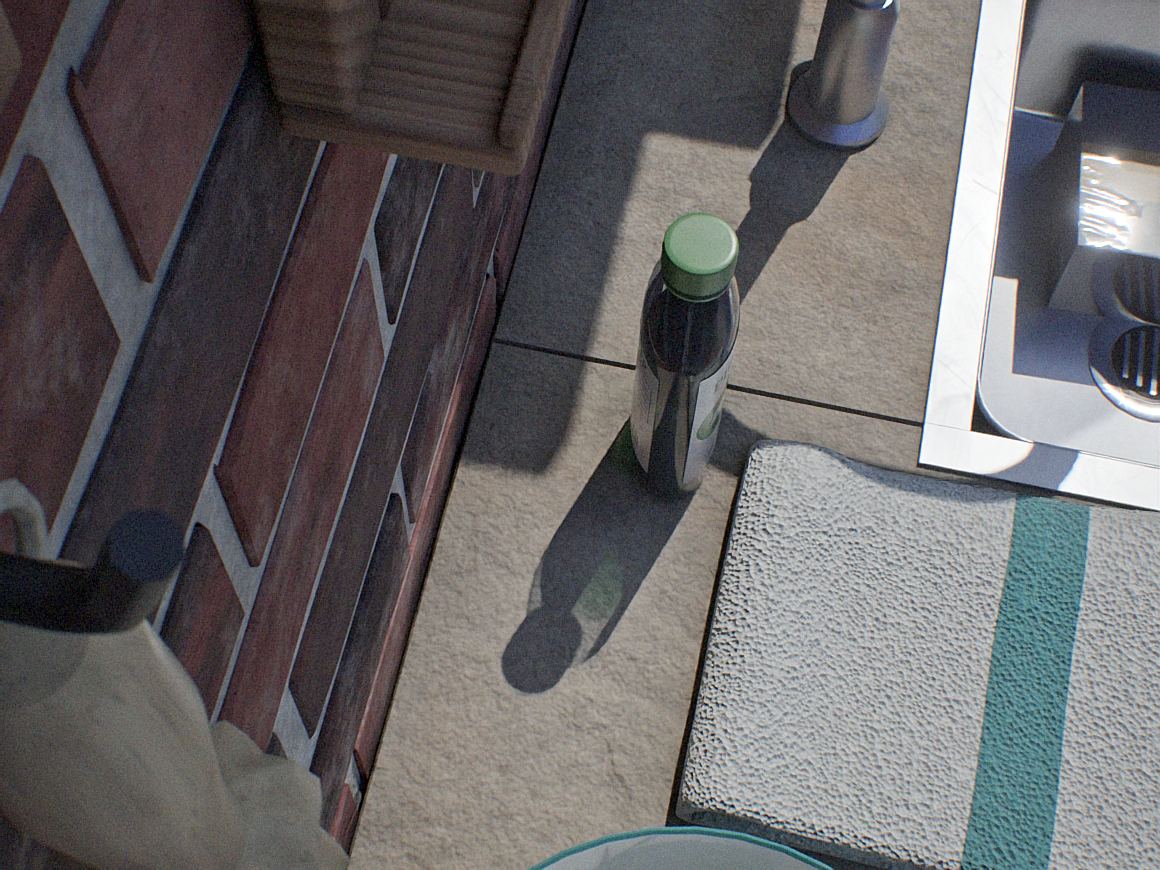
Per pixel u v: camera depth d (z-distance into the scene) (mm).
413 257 632
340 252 507
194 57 348
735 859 648
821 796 725
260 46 395
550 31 399
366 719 721
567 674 765
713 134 901
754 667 737
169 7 328
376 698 736
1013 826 721
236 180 391
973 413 839
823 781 728
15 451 301
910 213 881
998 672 754
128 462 358
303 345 485
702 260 662
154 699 191
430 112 396
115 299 340
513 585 784
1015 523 788
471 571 786
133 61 315
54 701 178
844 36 834
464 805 737
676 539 796
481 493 804
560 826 734
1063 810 725
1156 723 742
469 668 765
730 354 706
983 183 888
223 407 417
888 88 918
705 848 646
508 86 400
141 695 187
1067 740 740
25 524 176
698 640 773
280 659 536
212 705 468
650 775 744
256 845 260
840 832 718
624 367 839
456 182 669
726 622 754
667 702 760
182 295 371
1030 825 721
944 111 911
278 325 454
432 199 646
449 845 729
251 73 391
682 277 665
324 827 668
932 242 873
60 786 187
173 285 366
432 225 645
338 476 570
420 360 673
